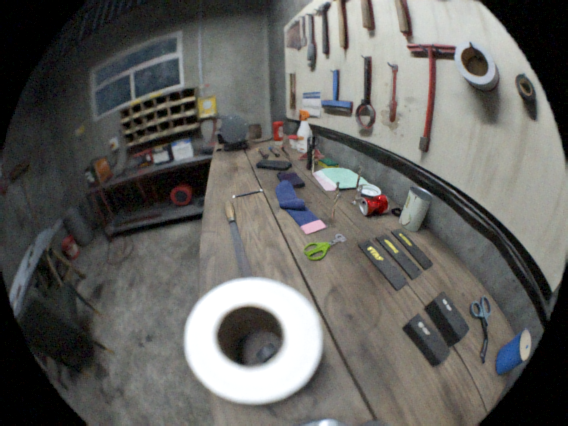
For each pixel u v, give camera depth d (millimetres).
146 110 1298
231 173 800
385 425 62
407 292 284
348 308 278
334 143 882
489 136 173
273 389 109
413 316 237
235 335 214
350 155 778
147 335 834
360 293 301
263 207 555
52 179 932
